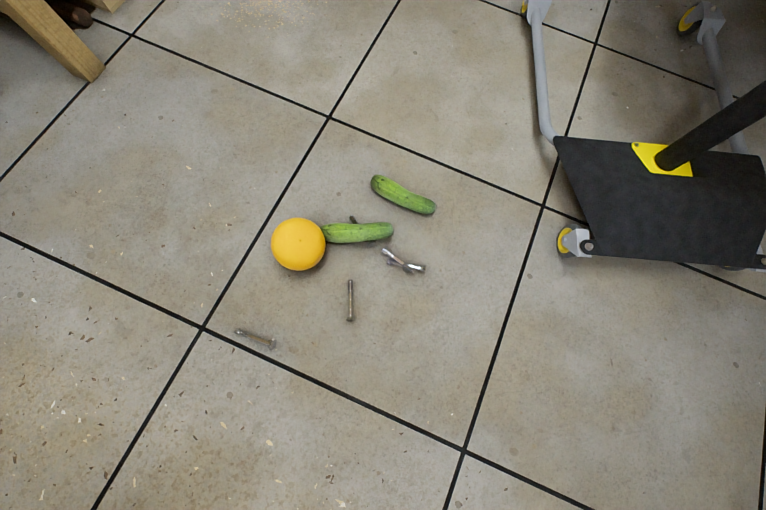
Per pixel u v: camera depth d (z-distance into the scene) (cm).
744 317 71.4
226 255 68.1
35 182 70.0
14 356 60.4
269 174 73.9
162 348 62.3
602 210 63.2
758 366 68.5
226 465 57.6
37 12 63.7
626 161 66.2
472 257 71.4
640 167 65.3
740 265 64.7
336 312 66.3
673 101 87.3
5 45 79.2
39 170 70.8
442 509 57.8
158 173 72.3
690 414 65.0
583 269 72.2
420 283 69.0
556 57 89.1
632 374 66.4
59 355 60.9
